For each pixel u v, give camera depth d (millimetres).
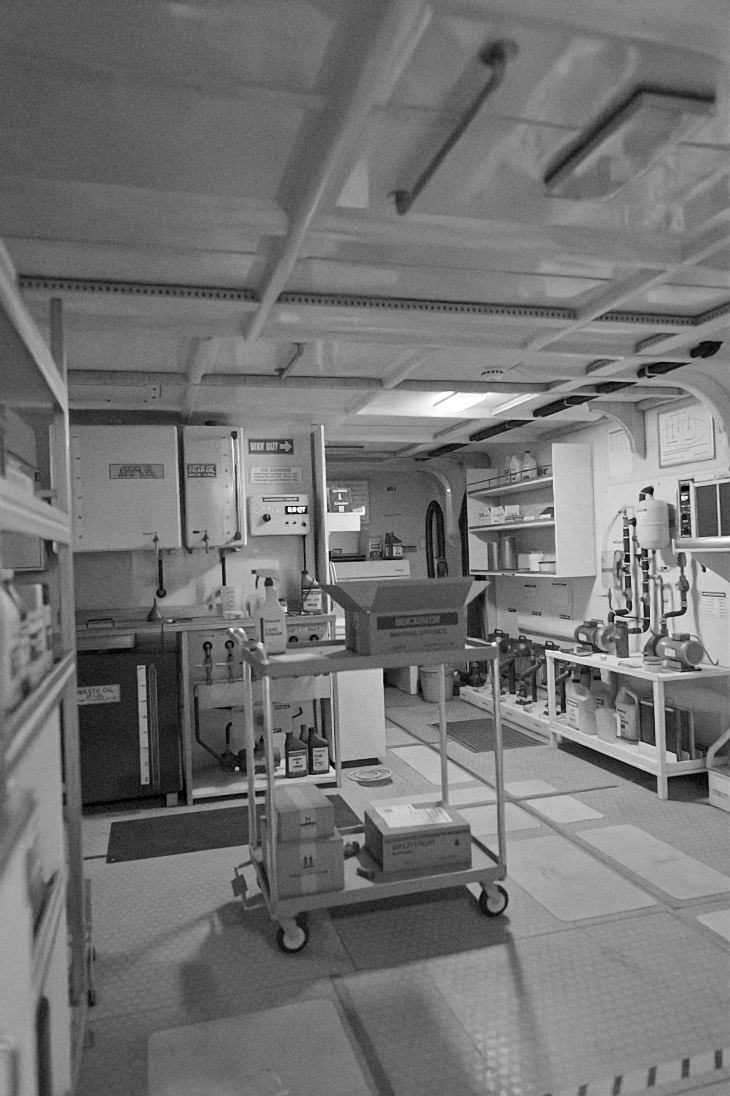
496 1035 1794
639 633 4038
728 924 2270
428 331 2642
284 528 4072
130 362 2912
